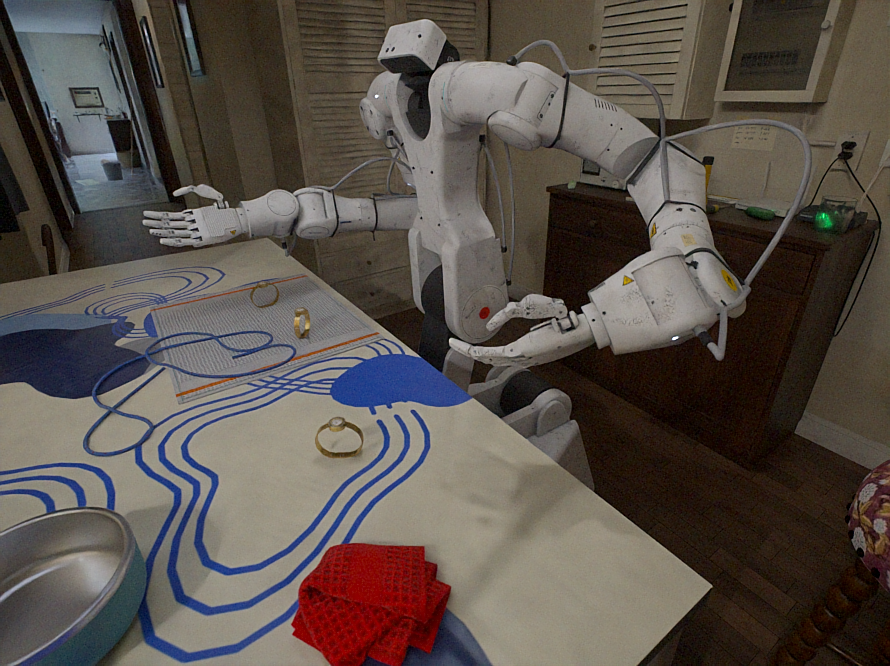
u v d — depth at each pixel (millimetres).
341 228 1118
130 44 5336
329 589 434
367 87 2348
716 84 1771
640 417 1989
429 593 453
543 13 2352
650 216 704
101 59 10937
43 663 372
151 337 988
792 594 1290
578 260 2082
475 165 952
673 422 1915
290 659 423
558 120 730
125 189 7053
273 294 1177
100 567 497
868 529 782
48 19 8424
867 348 1621
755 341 1544
